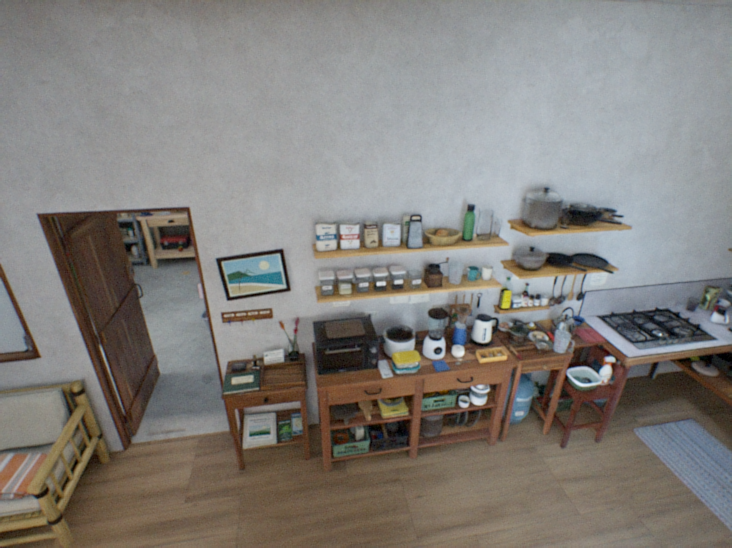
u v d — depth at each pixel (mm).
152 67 2237
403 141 2674
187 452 3352
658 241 3453
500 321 3480
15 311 2681
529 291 3430
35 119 2241
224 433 3531
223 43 2249
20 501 2525
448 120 2669
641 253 3476
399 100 2556
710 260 3664
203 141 2449
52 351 2863
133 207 2540
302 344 3235
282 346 3208
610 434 3562
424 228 2984
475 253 3162
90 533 2758
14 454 2715
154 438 3476
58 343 2845
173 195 2554
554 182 3018
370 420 3069
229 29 2226
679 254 3562
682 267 3637
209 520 2846
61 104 2233
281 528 2801
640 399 3894
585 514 2911
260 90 2386
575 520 2871
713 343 3292
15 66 2123
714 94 2945
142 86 2267
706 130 3065
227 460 3287
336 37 2339
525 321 3570
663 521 2870
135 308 3696
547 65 2632
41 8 2040
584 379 3262
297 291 3017
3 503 2510
